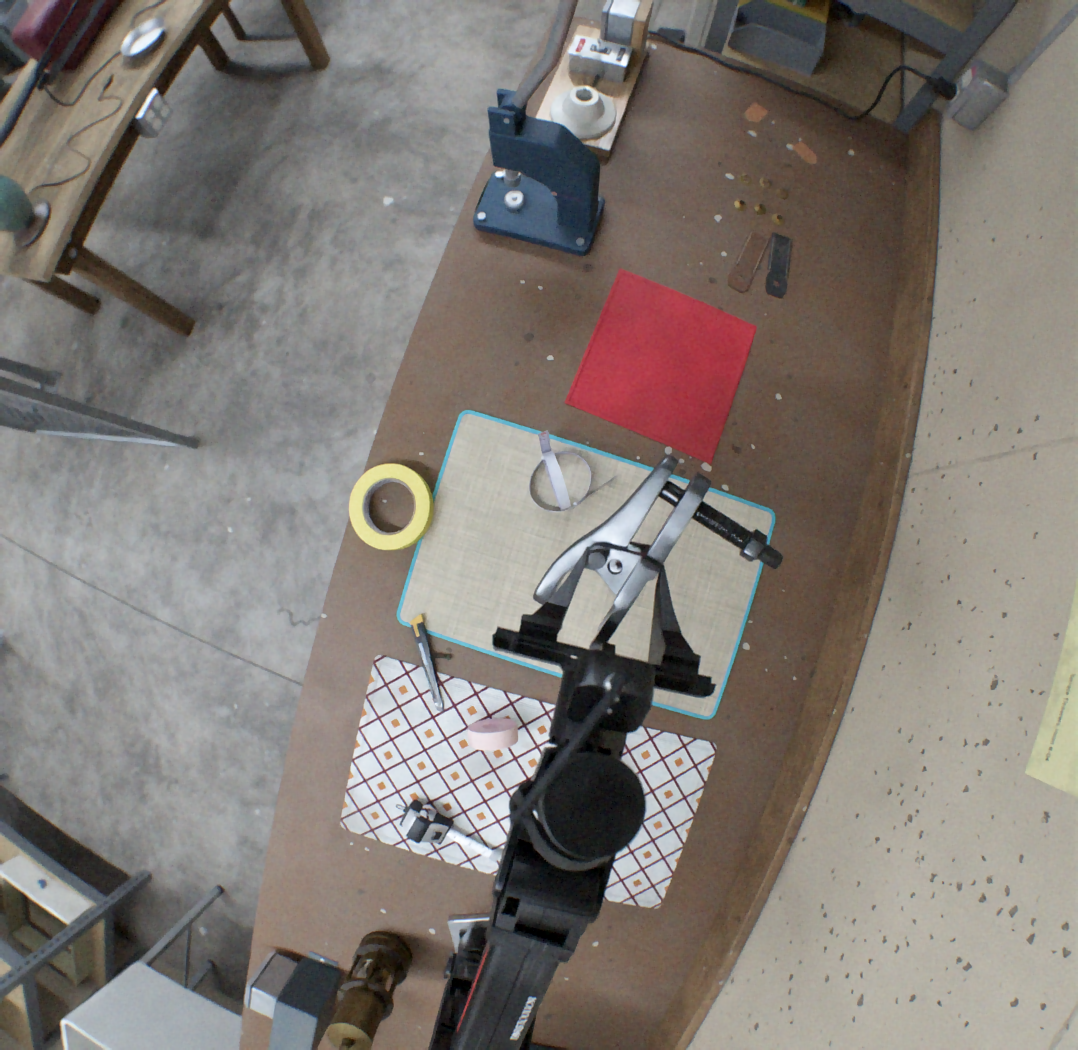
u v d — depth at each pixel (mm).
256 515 1709
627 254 805
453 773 783
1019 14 458
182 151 1761
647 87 814
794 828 687
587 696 318
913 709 553
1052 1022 217
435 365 803
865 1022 397
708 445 793
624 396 796
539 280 805
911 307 740
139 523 1715
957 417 609
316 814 786
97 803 1687
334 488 1707
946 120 698
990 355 554
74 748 1694
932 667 543
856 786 606
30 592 1715
